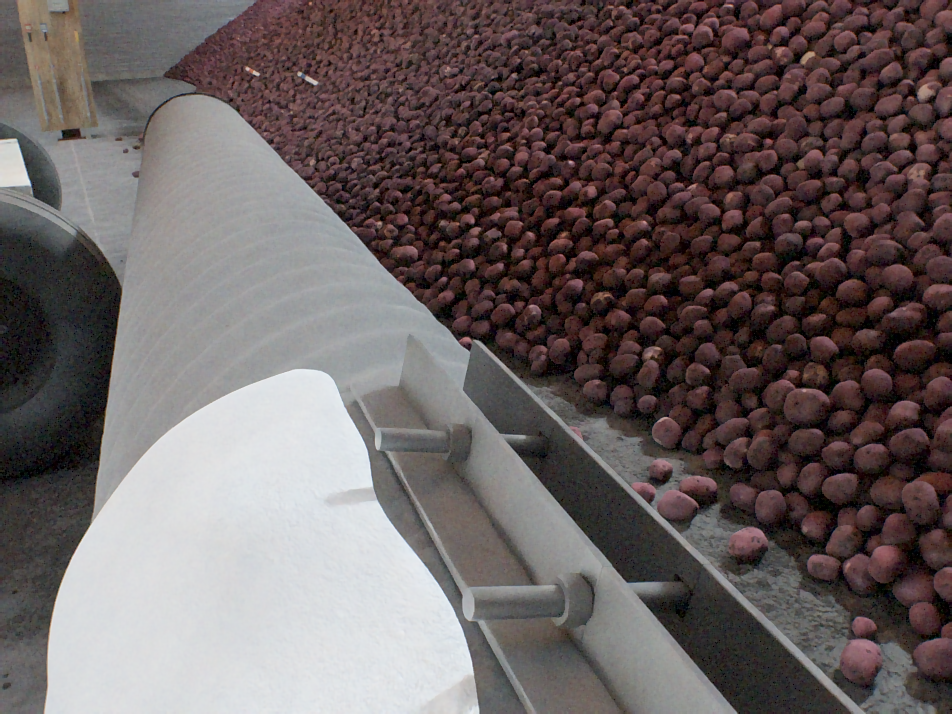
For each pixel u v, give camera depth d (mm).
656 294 2609
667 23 3697
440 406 516
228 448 542
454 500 447
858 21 3001
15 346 2137
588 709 309
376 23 7713
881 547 1624
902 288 2074
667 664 288
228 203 1322
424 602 368
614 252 2838
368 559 398
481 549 404
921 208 2231
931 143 2417
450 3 6899
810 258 2388
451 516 430
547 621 358
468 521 428
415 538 427
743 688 321
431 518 423
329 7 9374
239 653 369
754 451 1983
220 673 365
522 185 3486
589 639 336
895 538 1636
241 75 9136
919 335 1986
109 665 421
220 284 933
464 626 363
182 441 586
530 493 395
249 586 392
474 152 4042
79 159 7759
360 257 1108
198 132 2223
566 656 337
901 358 1918
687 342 2401
